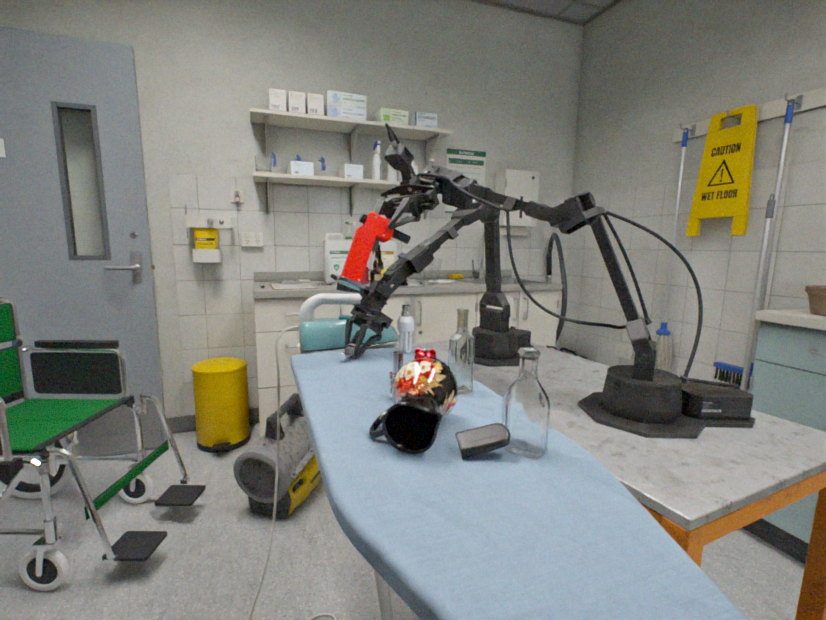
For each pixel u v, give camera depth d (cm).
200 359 247.4
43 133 191.0
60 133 193.3
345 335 100.5
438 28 263.4
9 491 144.2
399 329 101.1
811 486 63.0
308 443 181.1
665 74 239.9
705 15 217.6
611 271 78.0
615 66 272.4
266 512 172.9
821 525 72.5
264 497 167.2
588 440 69.6
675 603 31.0
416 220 85.7
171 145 225.9
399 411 56.5
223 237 241.4
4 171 188.6
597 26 285.0
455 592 31.8
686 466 61.6
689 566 34.7
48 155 192.9
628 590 32.2
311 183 245.5
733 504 53.3
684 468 61.0
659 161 245.8
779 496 58.9
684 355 236.3
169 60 219.7
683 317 236.1
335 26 243.6
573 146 309.5
